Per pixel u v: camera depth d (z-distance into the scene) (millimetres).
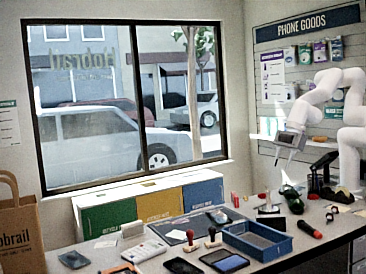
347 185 1760
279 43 3138
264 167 3558
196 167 3401
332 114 2750
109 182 3064
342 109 2666
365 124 1695
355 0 2430
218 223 1508
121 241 1444
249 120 3664
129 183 3077
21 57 2617
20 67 2620
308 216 1543
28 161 2698
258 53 3390
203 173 3264
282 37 3082
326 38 2704
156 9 3092
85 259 1290
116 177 3090
